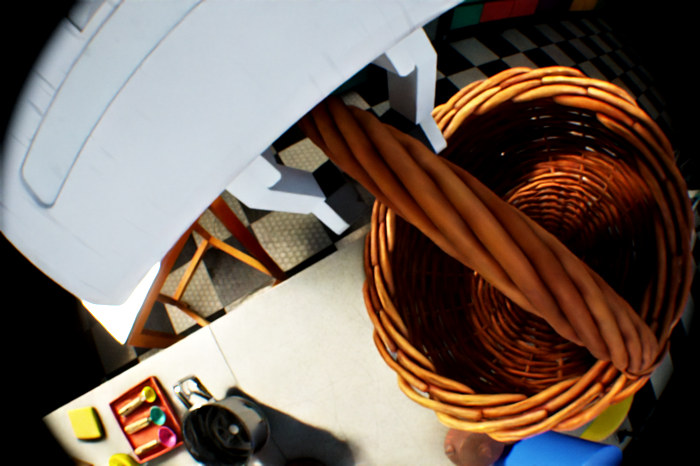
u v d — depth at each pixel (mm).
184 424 339
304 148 1711
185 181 72
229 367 480
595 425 600
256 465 416
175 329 1381
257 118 70
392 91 103
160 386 457
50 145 51
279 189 94
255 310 512
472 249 73
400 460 418
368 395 461
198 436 366
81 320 1378
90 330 1360
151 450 408
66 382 980
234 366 479
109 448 400
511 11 1878
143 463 398
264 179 89
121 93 53
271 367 479
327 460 421
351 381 470
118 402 438
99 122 54
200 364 478
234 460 365
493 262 72
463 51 2016
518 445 358
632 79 2088
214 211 673
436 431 434
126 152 61
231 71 61
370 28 65
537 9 1959
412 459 418
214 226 1565
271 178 89
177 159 68
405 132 98
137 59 51
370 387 466
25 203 52
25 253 59
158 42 51
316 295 519
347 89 1752
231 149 72
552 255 66
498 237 69
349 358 483
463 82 1889
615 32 2477
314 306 513
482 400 176
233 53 58
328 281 527
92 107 52
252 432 354
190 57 55
